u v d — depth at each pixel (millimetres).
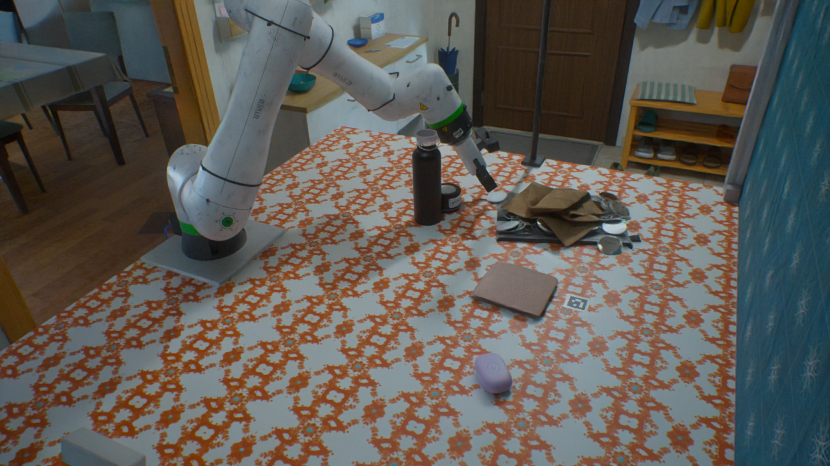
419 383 1027
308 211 1567
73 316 1221
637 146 3713
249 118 1094
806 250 740
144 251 3078
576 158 3854
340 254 1384
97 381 1059
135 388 1041
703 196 1561
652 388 999
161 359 1102
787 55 1275
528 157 1780
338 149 1912
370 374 1050
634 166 3734
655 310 1172
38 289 2822
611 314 1166
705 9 3288
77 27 4019
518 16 3870
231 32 2274
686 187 1607
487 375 1002
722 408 957
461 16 4041
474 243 1404
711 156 3523
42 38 6257
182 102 2297
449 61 3984
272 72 1071
